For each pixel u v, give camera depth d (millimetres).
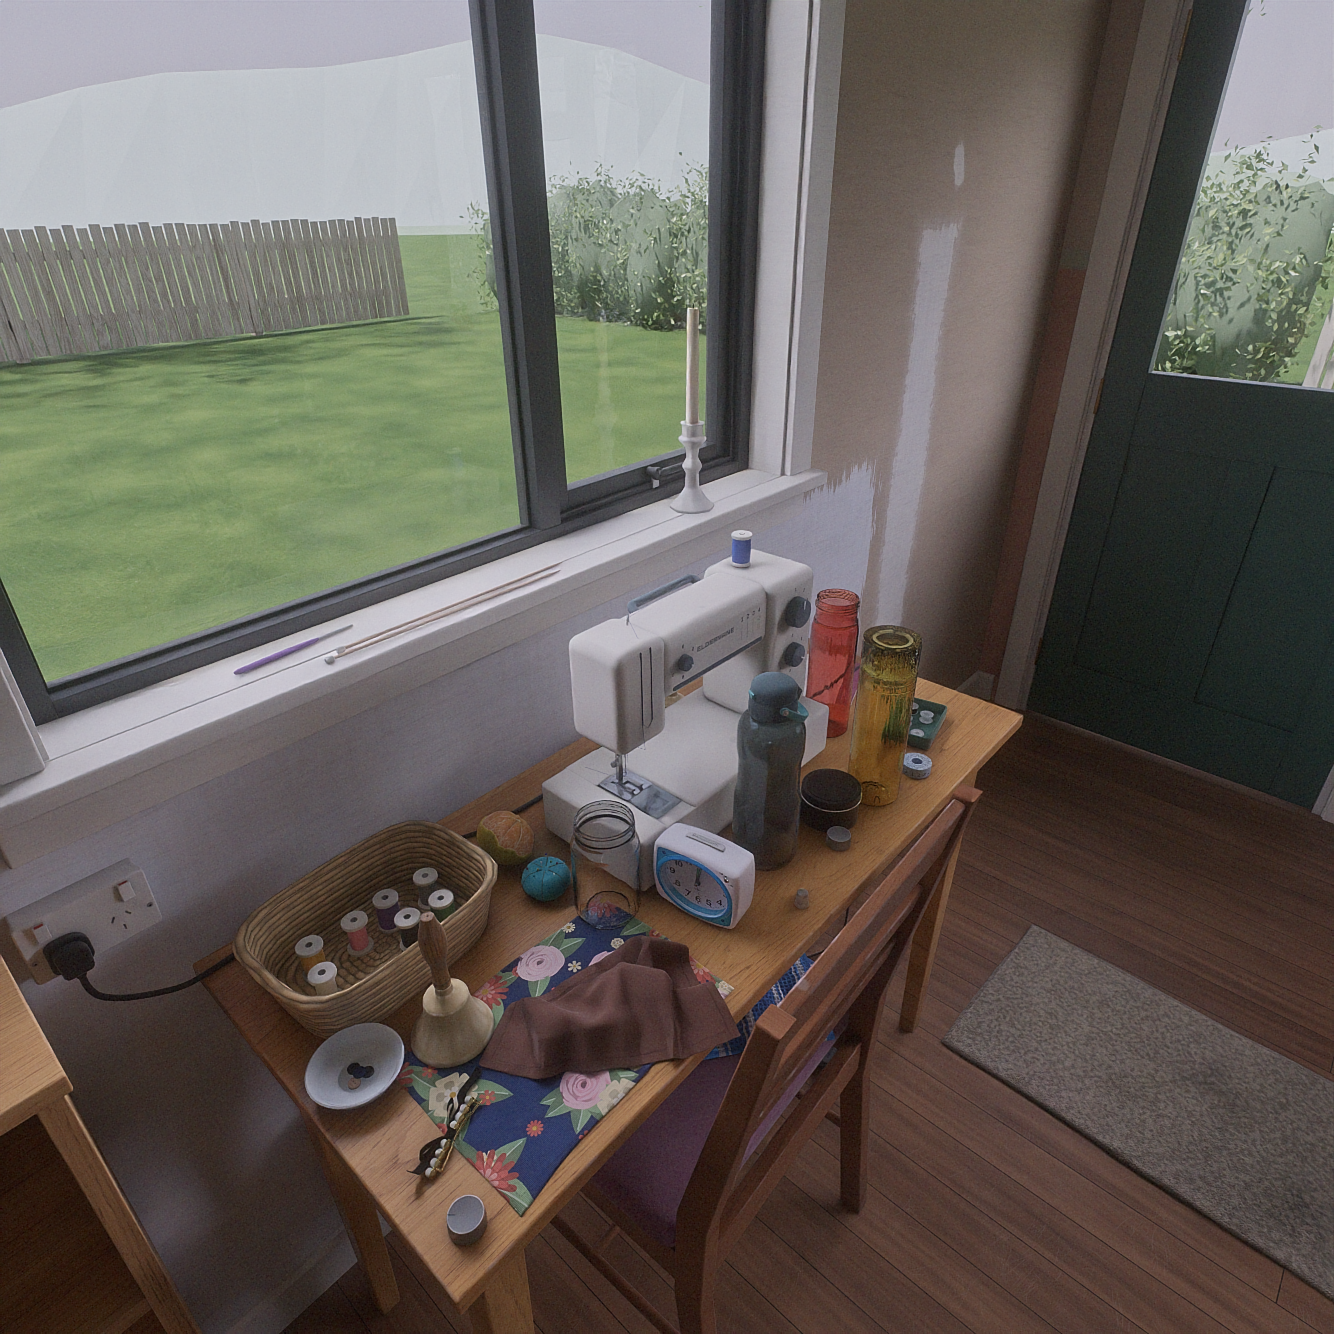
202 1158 1071
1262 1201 1409
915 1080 1608
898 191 1539
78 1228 775
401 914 930
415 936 932
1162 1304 1287
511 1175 730
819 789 1112
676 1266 986
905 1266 1333
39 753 771
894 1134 1517
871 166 1453
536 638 1215
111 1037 927
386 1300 1274
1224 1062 1630
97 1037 915
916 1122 1536
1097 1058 1639
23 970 836
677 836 969
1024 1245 1358
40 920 801
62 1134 618
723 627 1039
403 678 1047
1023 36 1692
